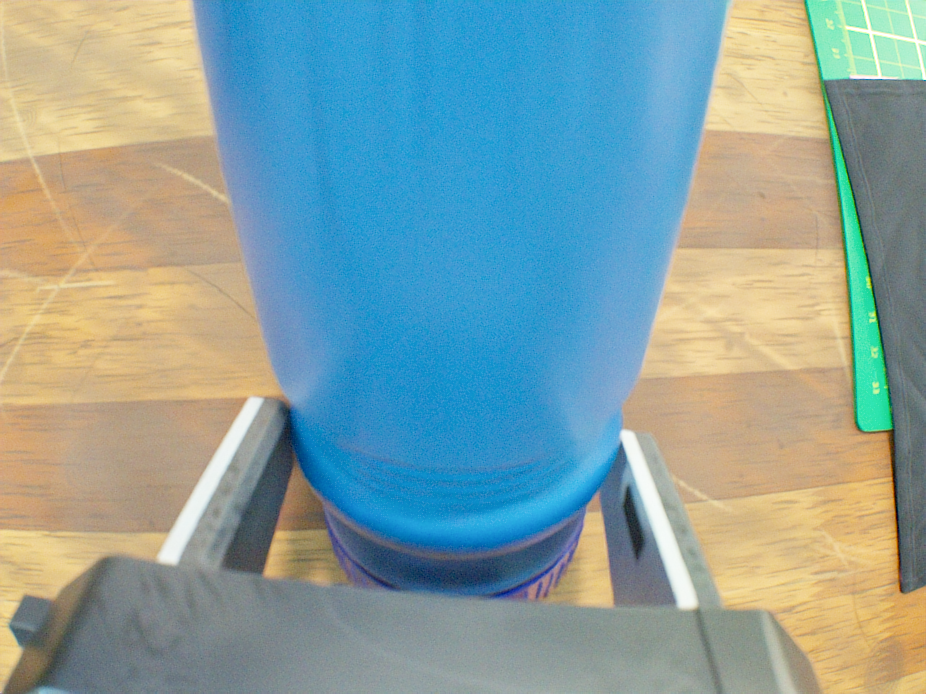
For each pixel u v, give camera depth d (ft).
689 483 0.696
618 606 0.271
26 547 0.637
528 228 0.239
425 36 0.187
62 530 0.641
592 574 0.684
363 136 0.215
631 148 0.231
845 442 0.713
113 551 0.645
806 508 0.706
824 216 0.719
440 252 0.244
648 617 0.267
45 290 0.648
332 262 0.260
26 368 0.643
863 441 0.715
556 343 0.287
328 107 0.211
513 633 0.257
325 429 0.352
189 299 0.660
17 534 0.636
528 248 0.246
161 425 0.654
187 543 0.324
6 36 0.650
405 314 0.267
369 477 0.392
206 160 0.666
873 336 0.711
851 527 0.711
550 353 0.290
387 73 0.197
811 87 0.724
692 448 0.697
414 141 0.213
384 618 0.257
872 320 0.712
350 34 0.191
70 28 0.657
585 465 0.419
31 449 0.641
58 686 0.208
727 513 0.698
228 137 0.257
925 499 0.713
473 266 0.248
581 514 0.513
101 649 0.226
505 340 0.277
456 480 0.368
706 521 0.696
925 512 0.713
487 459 0.335
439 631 0.255
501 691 0.233
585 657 0.249
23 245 0.647
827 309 0.716
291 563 0.660
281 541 0.660
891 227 0.710
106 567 0.260
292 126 0.223
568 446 0.353
